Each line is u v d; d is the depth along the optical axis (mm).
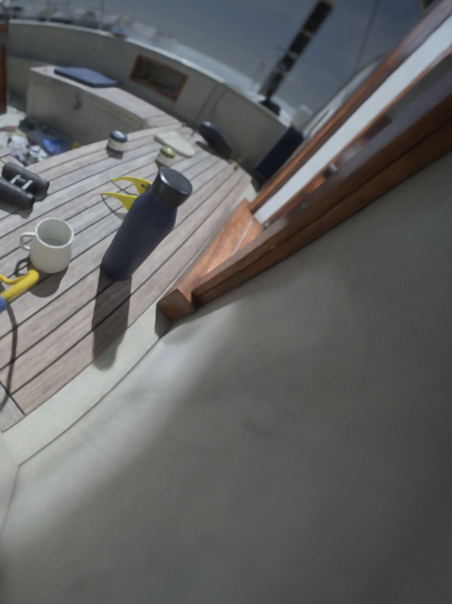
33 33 1331
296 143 514
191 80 854
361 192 78
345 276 82
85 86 1093
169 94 1017
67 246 430
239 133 833
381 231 57
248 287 251
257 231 511
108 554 80
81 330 447
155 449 153
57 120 1435
